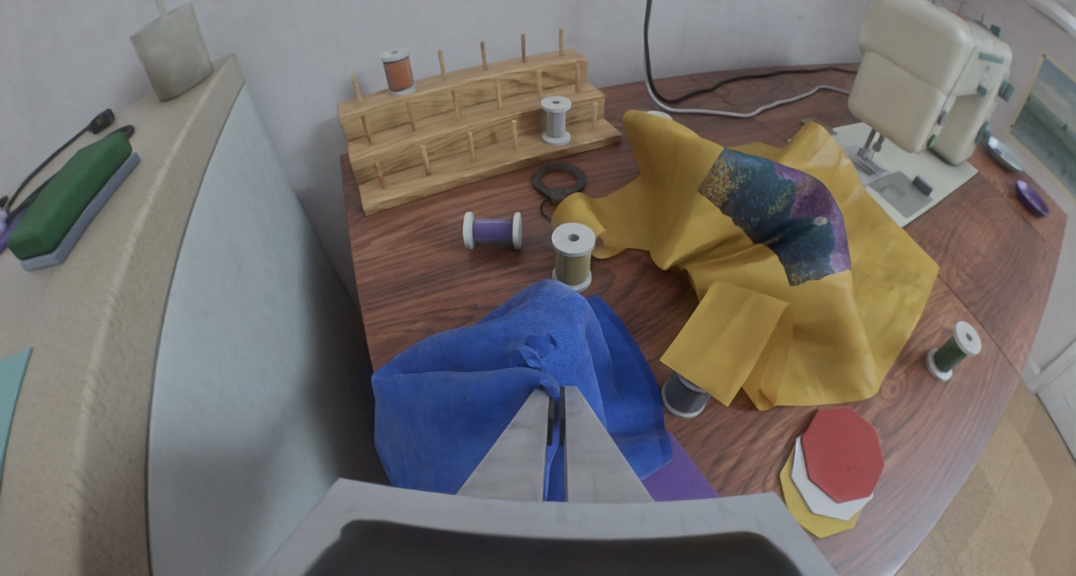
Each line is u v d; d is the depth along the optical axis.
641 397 0.249
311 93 0.407
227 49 0.325
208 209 0.222
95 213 0.150
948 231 0.345
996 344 0.245
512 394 0.178
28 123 0.222
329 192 0.505
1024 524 0.552
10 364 0.086
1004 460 0.713
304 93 0.403
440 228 0.361
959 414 0.212
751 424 0.235
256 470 0.182
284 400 0.256
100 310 0.107
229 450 0.165
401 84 0.381
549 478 0.193
